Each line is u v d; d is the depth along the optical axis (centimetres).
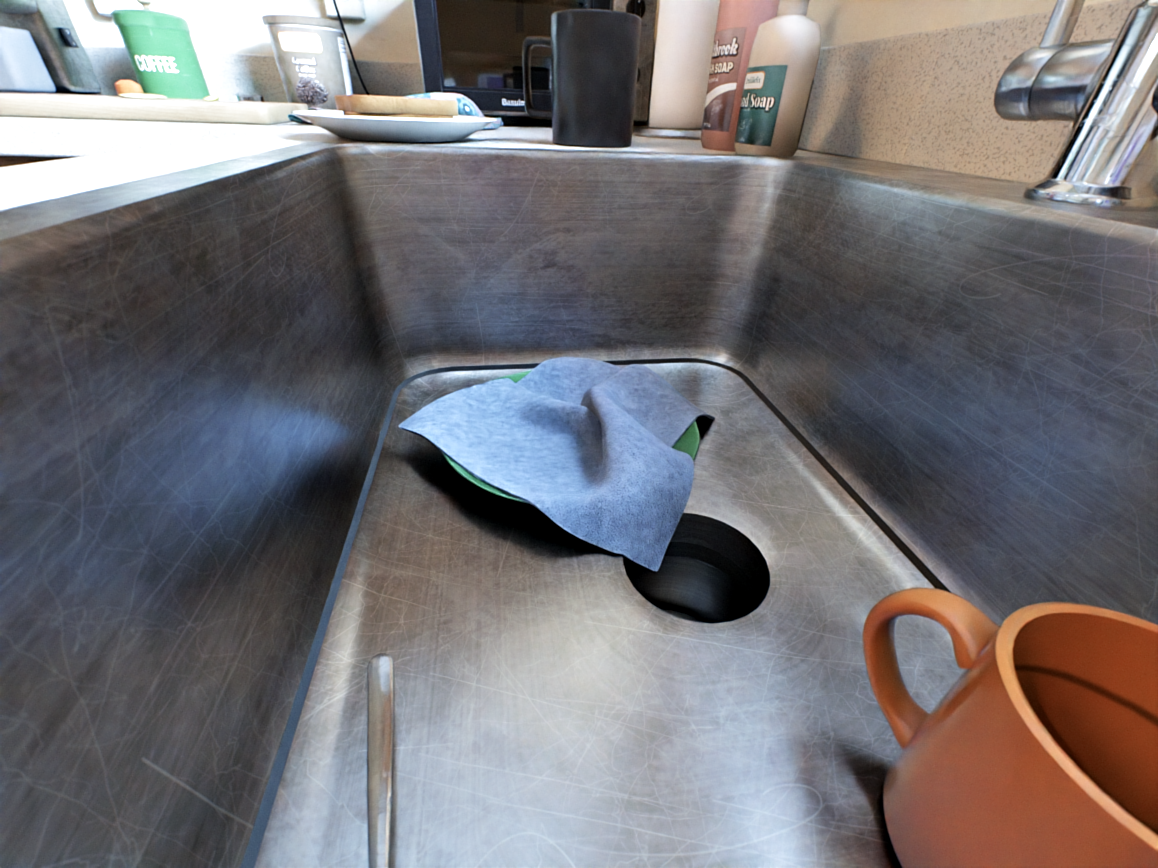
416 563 28.9
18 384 11.5
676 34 69.3
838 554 30.8
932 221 28.5
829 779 20.4
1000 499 25.0
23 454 11.4
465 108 70.4
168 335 16.7
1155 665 15.7
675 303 49.1
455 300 45.5
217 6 99.9
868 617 19.8
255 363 22.0
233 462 19.6
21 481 11.3
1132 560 19.9
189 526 16.7
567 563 29.6
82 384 13.2
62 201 16.1
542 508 30.1
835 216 36.4
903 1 47.7
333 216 34.5
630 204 43.6
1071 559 22.0
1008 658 14.3
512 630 25.6
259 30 102.8
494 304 46.2
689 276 47.9
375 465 35.4
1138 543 19.7
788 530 32.6
